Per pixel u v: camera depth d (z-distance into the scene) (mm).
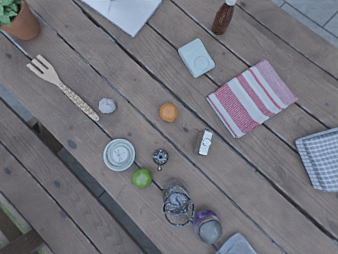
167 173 677
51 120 713
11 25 660
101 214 947
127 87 731
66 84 736
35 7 789
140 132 702
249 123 687
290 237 642
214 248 637
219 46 755
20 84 737
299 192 663
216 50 752
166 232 646
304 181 669
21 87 735
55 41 765
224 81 731
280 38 1096
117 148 684
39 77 741
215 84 748
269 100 708
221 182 670
